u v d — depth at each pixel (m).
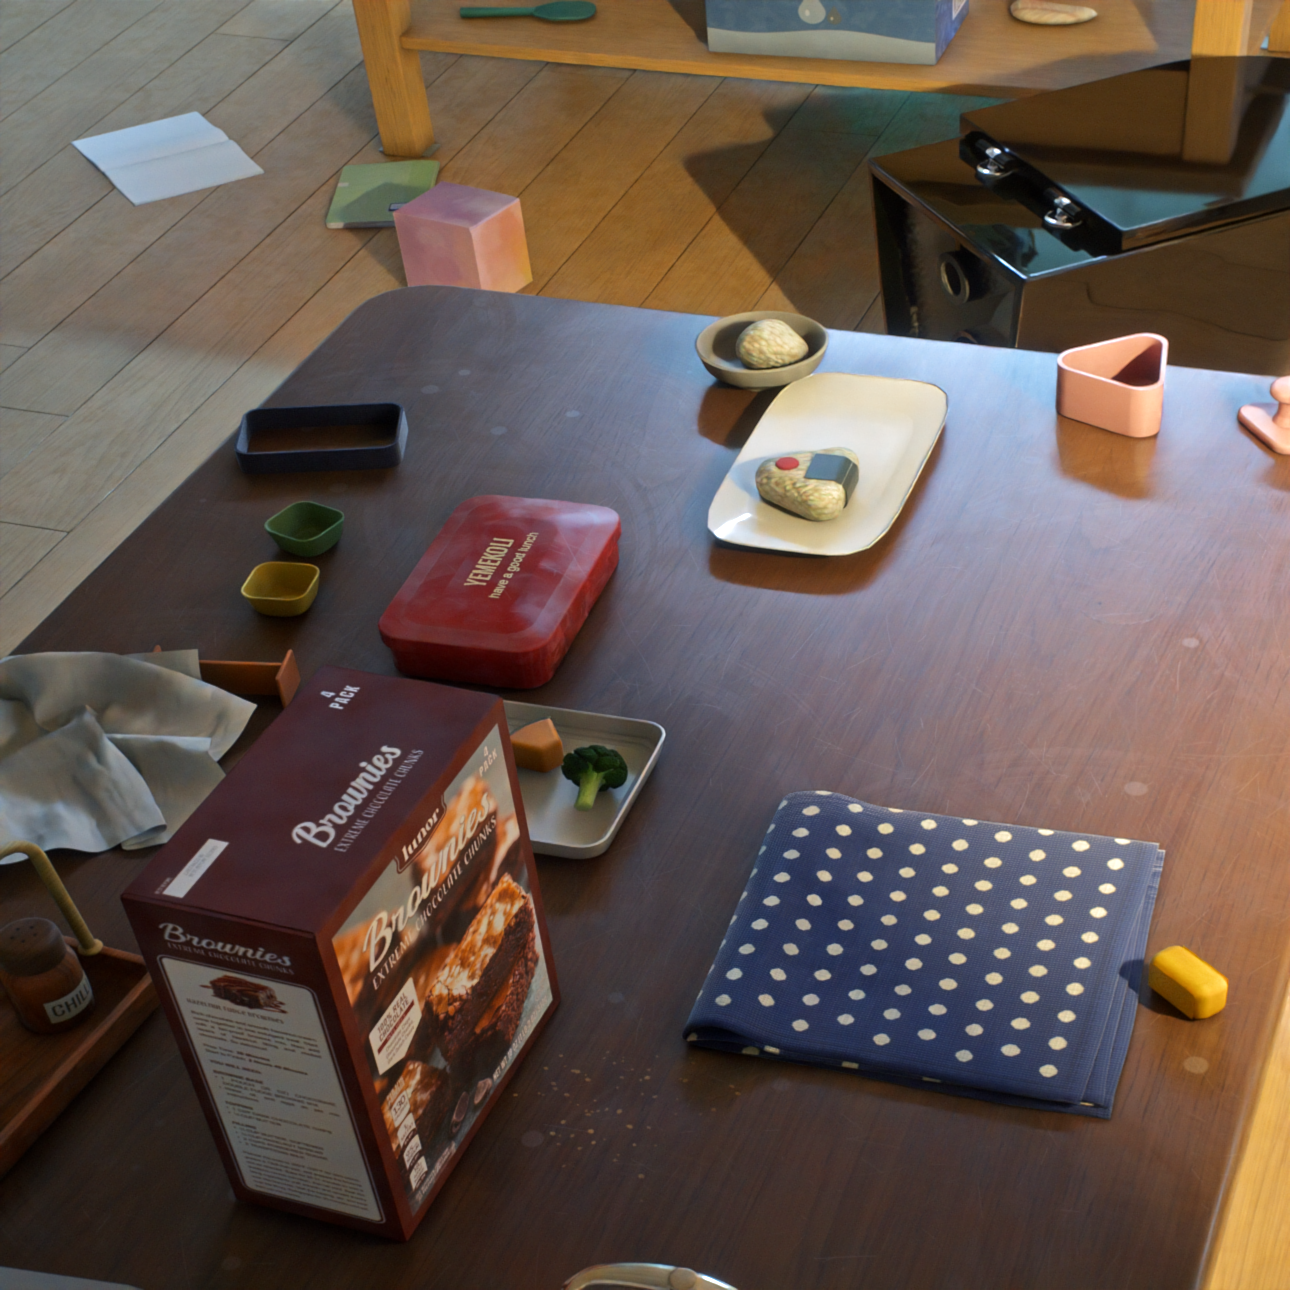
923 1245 1.254
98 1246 1.292
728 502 1.790
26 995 1.380
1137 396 1.814
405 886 1.168
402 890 1.166
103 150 3.971
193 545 1.814
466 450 1.895
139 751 1.592
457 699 1.222
